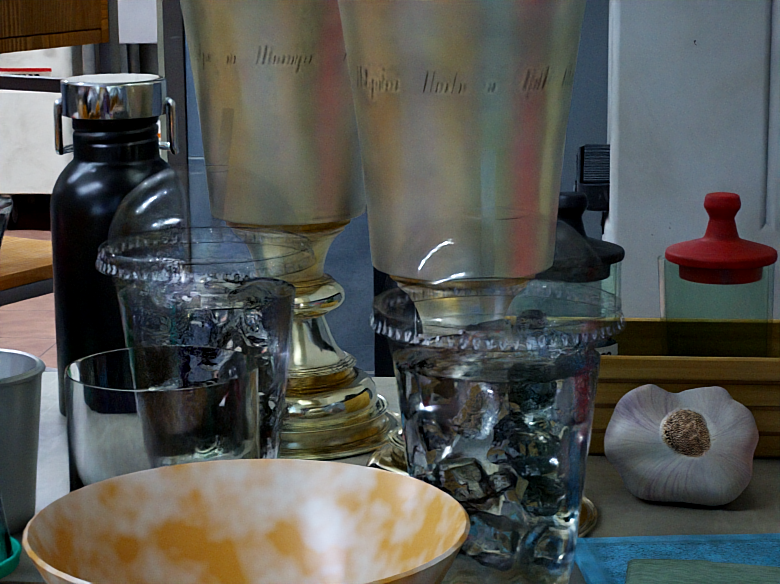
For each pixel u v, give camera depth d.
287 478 0.757
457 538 0.675
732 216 0.997
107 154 1.039
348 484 0.749
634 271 1.706
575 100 2.094
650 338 1.062
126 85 1.028
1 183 5.965
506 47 0.804
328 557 0.743
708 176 1.683
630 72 1.672
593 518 0.882
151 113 1.039
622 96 1.676
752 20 1.652
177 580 0.738
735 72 1.663
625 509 0.903
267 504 0.755
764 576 0.783
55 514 0.706
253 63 0.956
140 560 0.732
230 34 0.955
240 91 0.963
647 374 0.975
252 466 0.759
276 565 0.748
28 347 4.486
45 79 3.086
